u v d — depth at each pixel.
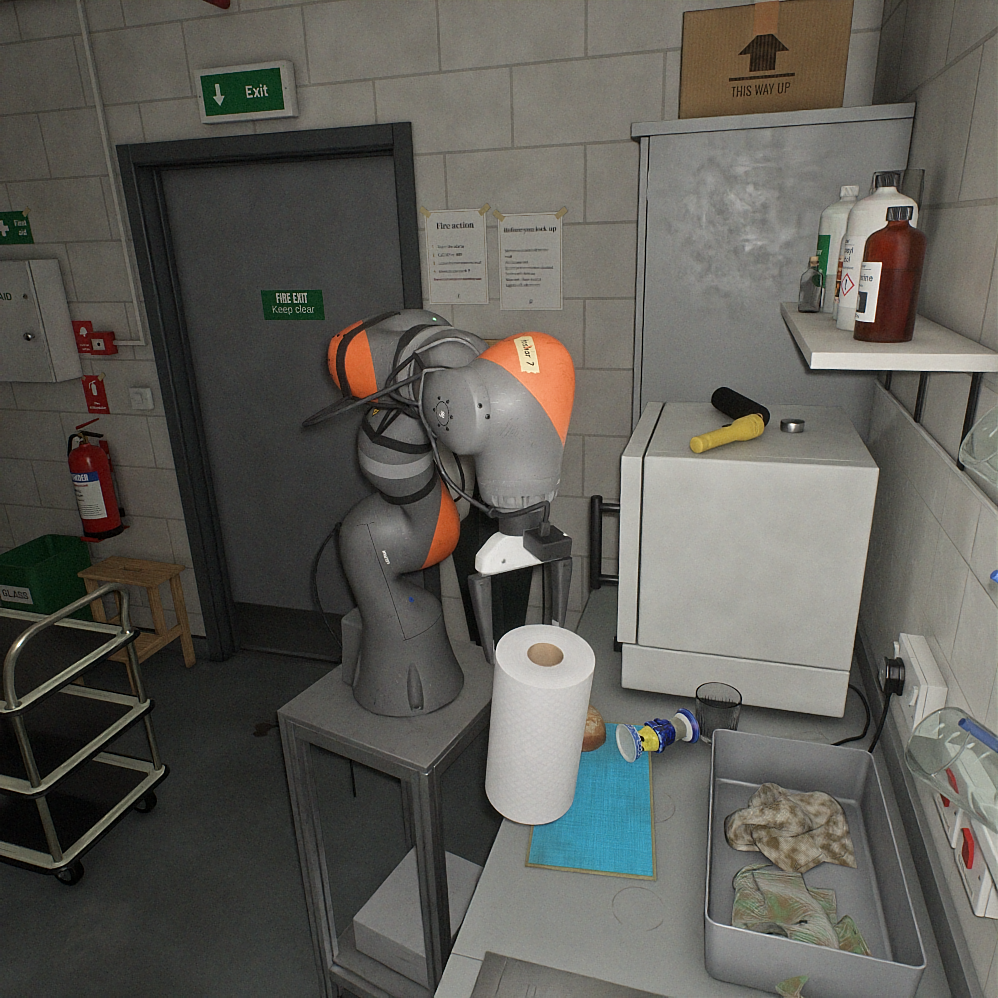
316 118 2.428
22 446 3.276
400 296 2.656
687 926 0.992
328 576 3.159
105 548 3.335
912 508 1.269
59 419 3.164
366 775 2.607
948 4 1.290
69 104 2.666
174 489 3.110
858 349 0.987
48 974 1.931
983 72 1.076
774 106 1.613
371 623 1.498
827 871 1.063
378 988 1.721
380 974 1.742
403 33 2.267
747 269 1.661
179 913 2.094
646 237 1.700
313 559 3.152
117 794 2.364
